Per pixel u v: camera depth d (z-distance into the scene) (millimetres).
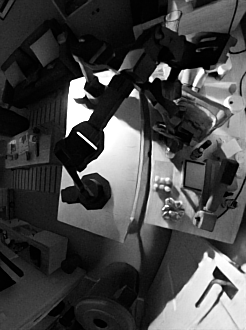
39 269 1552
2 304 1000
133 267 1191
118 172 566
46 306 1043
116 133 530
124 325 623
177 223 402
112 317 680
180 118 197
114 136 540
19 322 825
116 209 601
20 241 1749
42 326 1892
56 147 293
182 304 332
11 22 526
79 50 186
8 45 871
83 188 494
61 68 958
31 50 899
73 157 272
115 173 577
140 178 979
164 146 390
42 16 490
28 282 1381
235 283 111
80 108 624
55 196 1857
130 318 618
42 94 1530
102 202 639
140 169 964
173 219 398
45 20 493
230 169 143
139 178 986
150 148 949
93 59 202
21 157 1577
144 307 963
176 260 626
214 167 229
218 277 179
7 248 2136
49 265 1462
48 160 1276
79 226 763
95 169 645
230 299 107
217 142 200
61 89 1401
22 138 1514
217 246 317
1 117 1569
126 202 562
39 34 652
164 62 92
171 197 411
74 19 446
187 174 320
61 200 828
